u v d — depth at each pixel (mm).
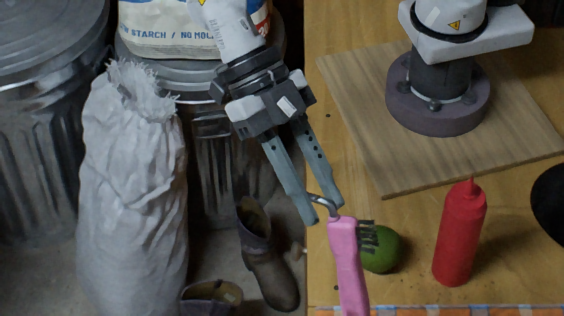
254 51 823
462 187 1031
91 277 1908
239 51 818
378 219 1199
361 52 1459
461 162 1267
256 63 809
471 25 1204
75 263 2146
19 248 2179
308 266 1136
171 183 1764
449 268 1085
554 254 1158
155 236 1845
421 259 1148
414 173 1249
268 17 1884
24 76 1766
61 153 1991
